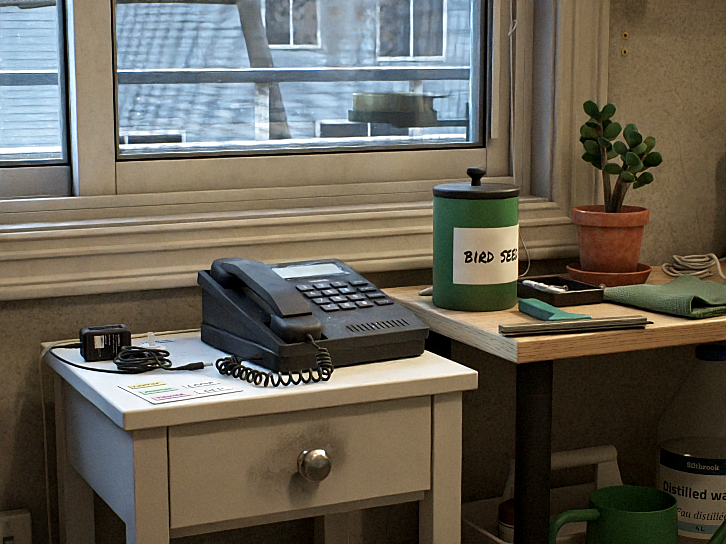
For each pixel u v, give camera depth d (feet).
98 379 4.724
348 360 4.896
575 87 6.194
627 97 6.366
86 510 5.325
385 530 6.151
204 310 5.266
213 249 5.588
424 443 4.844
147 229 5.462
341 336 4.868
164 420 4.376
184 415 4.402
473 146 6.311
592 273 5.906
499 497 6.192
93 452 4.893
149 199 5.640
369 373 4.807
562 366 6.428
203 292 5.260
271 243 5.687
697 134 6.565
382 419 4.760
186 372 4.823
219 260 5.235
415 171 6.194
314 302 5.108
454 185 5.476
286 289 4.938
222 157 5.810
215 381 4.670
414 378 4.742
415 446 4.831
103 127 5.571
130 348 4.997
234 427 4.531
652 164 6.057
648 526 5.393
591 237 5.935
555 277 5.832
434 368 4.880
